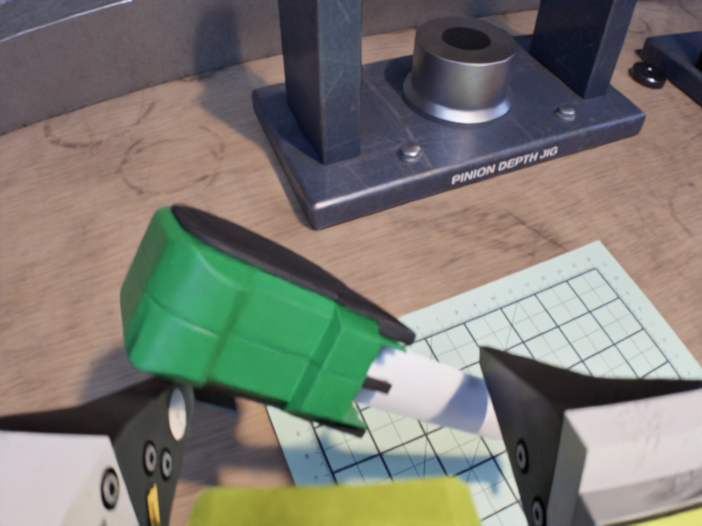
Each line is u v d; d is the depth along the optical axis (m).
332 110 0.322
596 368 0.280
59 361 0.286
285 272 0.116
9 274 0.326
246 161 0.394
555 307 0.307
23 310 0.308
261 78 0.467
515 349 0.289
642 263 0.332
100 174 0.388
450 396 0.145
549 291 0.314
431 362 0.142
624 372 0.278
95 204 0.367
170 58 0.450
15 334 0.297
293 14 0.307
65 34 0.390
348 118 0.332
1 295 0.315
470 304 0.309
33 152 0.409
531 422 0.108
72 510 0.072
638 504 0.078
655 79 0.463
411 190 0.353
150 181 0.382
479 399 0.151
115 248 0.341
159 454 0.114
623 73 0.485
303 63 0.321
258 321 0.110
